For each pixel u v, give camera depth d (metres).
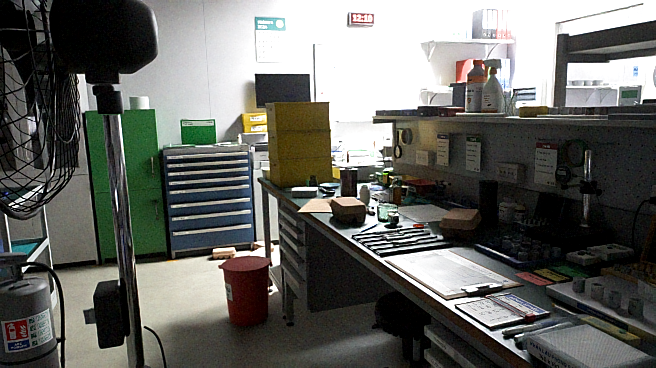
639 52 1.619
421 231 1.688
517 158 1.862
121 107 1.003
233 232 4.168
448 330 1.113
